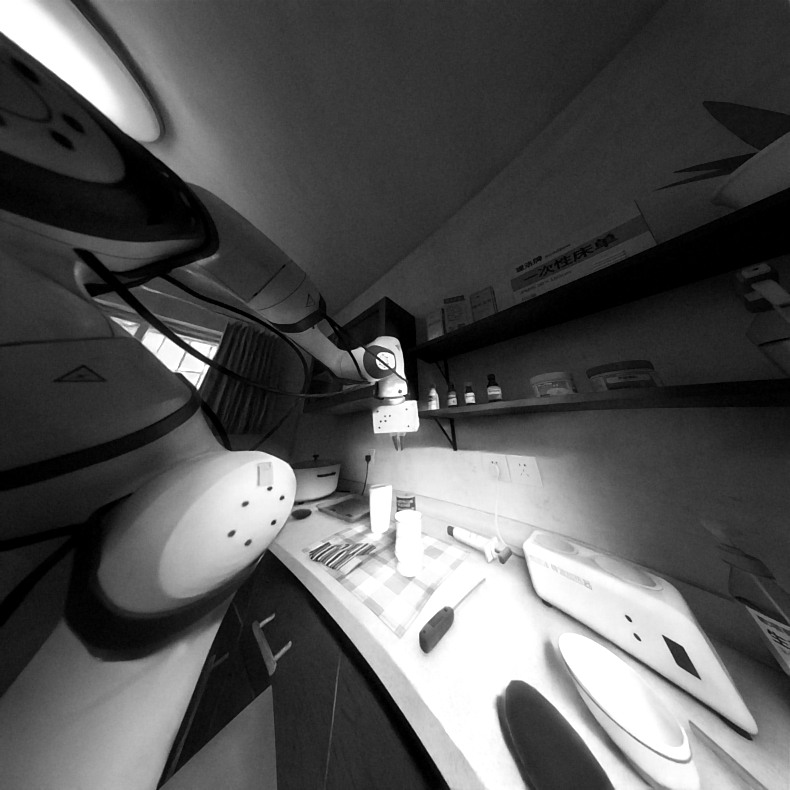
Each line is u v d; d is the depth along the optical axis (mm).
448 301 891
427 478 916
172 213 209
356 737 392
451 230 1214
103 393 189
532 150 982
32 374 173
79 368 185
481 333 761
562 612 445
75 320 193
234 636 752
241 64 846
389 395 532
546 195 878
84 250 205
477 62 828
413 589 468
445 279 1147
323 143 972
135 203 188
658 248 479
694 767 278
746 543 471
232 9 780
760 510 470
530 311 638
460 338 796
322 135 953
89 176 174
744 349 513
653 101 751
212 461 221
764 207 427
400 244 1388
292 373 2186
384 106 887
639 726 314
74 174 170
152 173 200
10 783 171
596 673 341
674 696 362
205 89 899
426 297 1220
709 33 727
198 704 703
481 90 872
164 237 214
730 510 482
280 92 878
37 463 176
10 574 1208
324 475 1085
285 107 903
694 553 494
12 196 167
